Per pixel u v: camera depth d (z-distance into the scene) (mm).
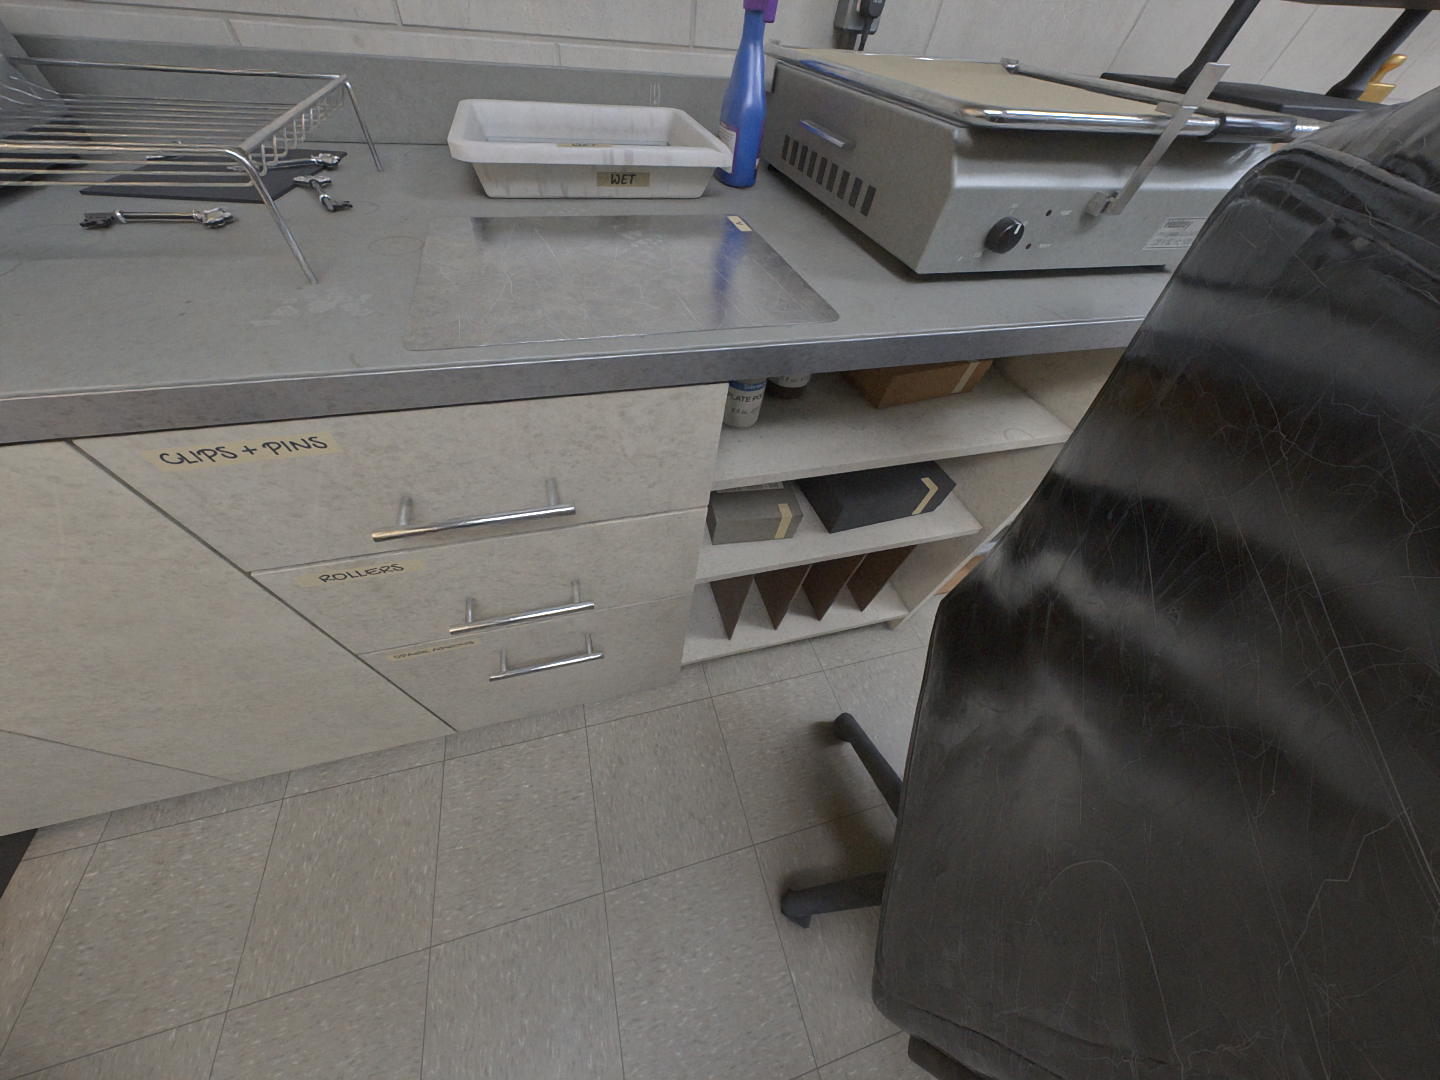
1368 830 115
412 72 601
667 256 448
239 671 539
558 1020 718
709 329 359
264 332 315
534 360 321
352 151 613
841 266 465
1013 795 327
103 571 375
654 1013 730
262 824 853
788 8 654
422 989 730
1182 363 270
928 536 849
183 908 772
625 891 825
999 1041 250
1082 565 333
